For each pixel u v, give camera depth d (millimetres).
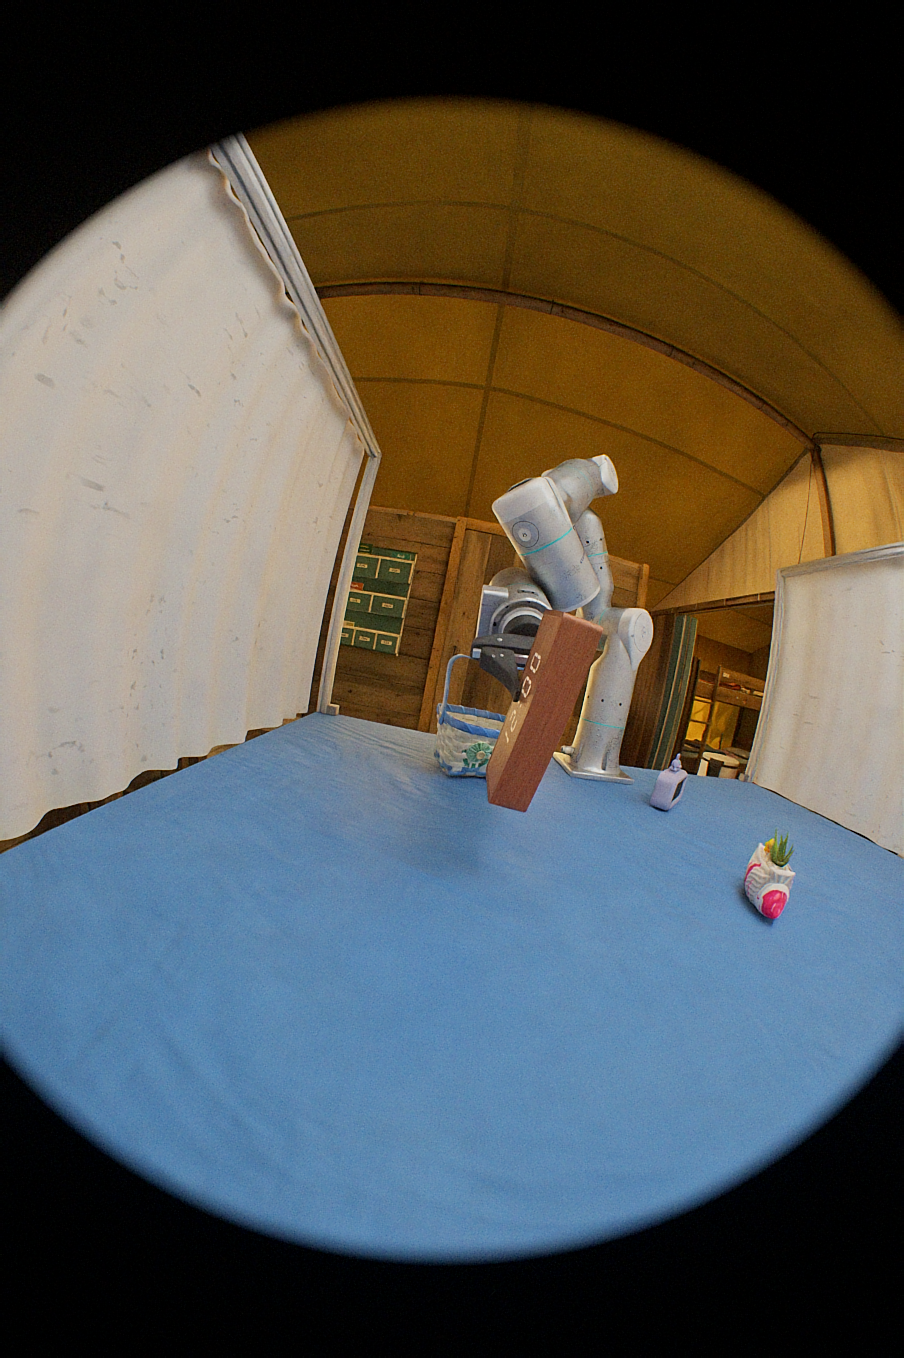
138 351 160
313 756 620
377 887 304
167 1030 88
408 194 455
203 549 418
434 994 187
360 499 913
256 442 441
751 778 936
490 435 2441
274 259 211
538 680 294
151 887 197
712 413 1632
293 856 318
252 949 185
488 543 2294
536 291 1237
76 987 70
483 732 621
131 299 97
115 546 253
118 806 274
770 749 893
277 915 230
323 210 500
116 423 191
